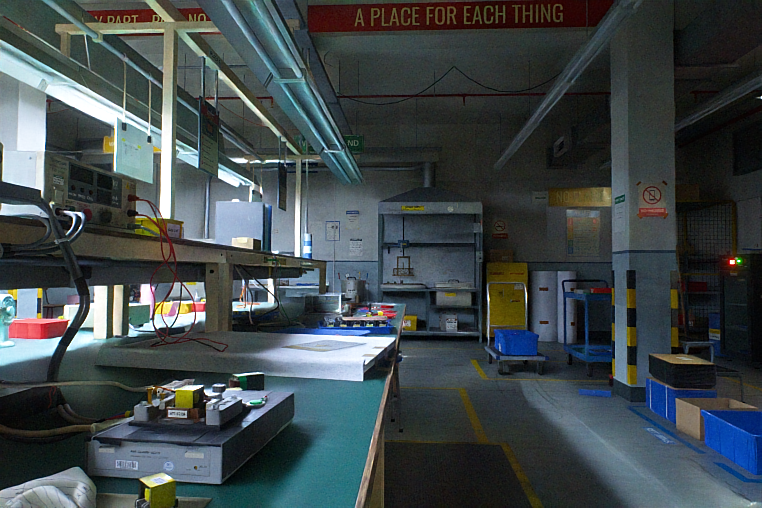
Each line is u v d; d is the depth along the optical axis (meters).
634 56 4.276
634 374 4.183
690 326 7.186
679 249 7.408
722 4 3.706
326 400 1.056
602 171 8.370
